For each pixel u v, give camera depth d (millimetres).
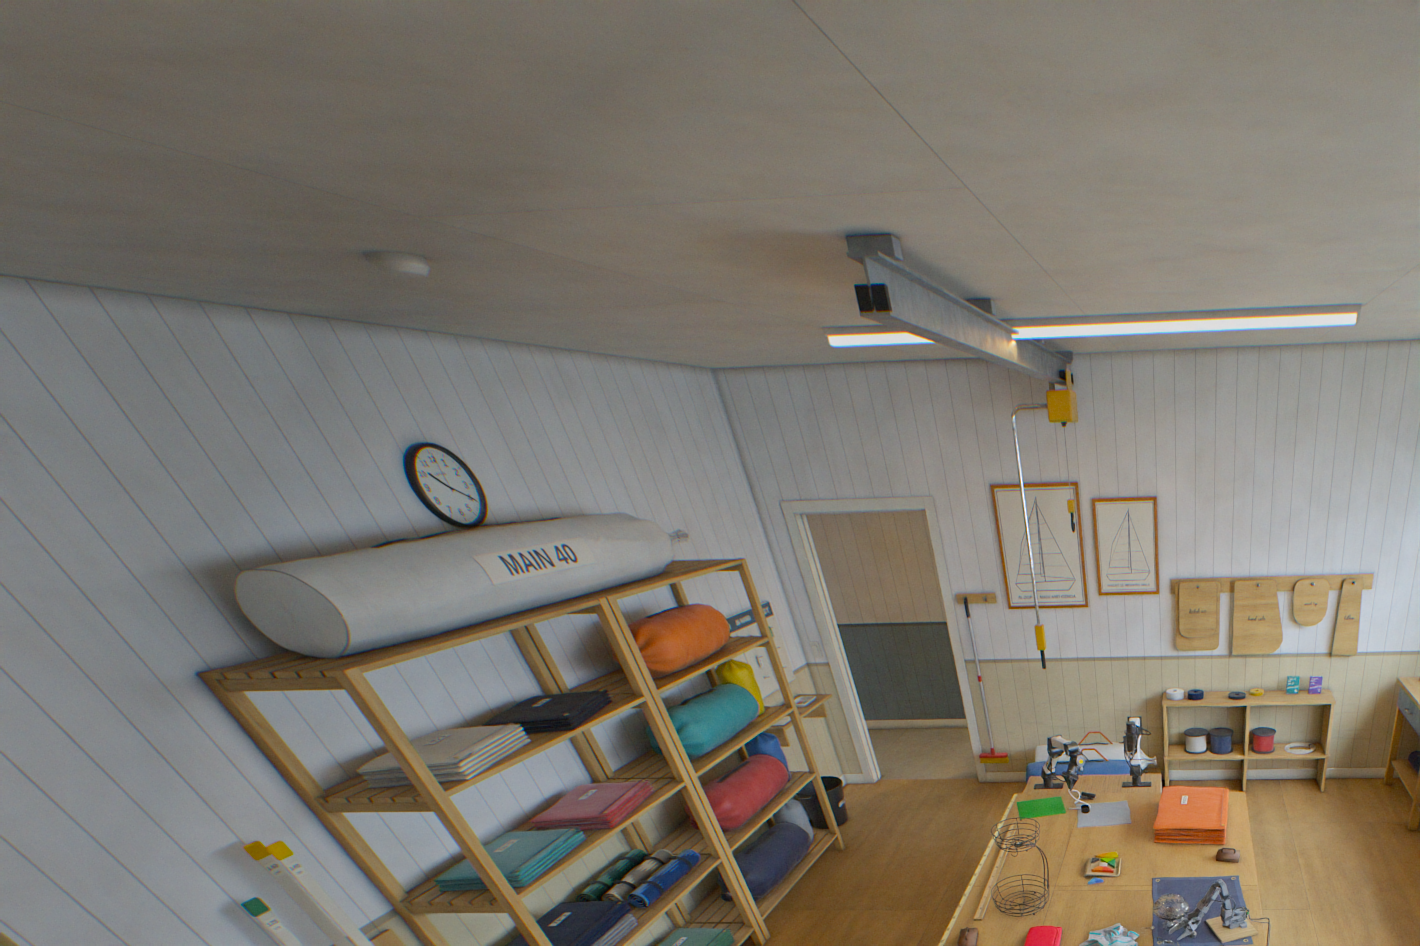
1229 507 4862
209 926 2214
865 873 4927
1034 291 2484
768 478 4867
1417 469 4688
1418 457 4648
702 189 1398
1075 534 4986
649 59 927
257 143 1129
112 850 2015
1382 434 4581
